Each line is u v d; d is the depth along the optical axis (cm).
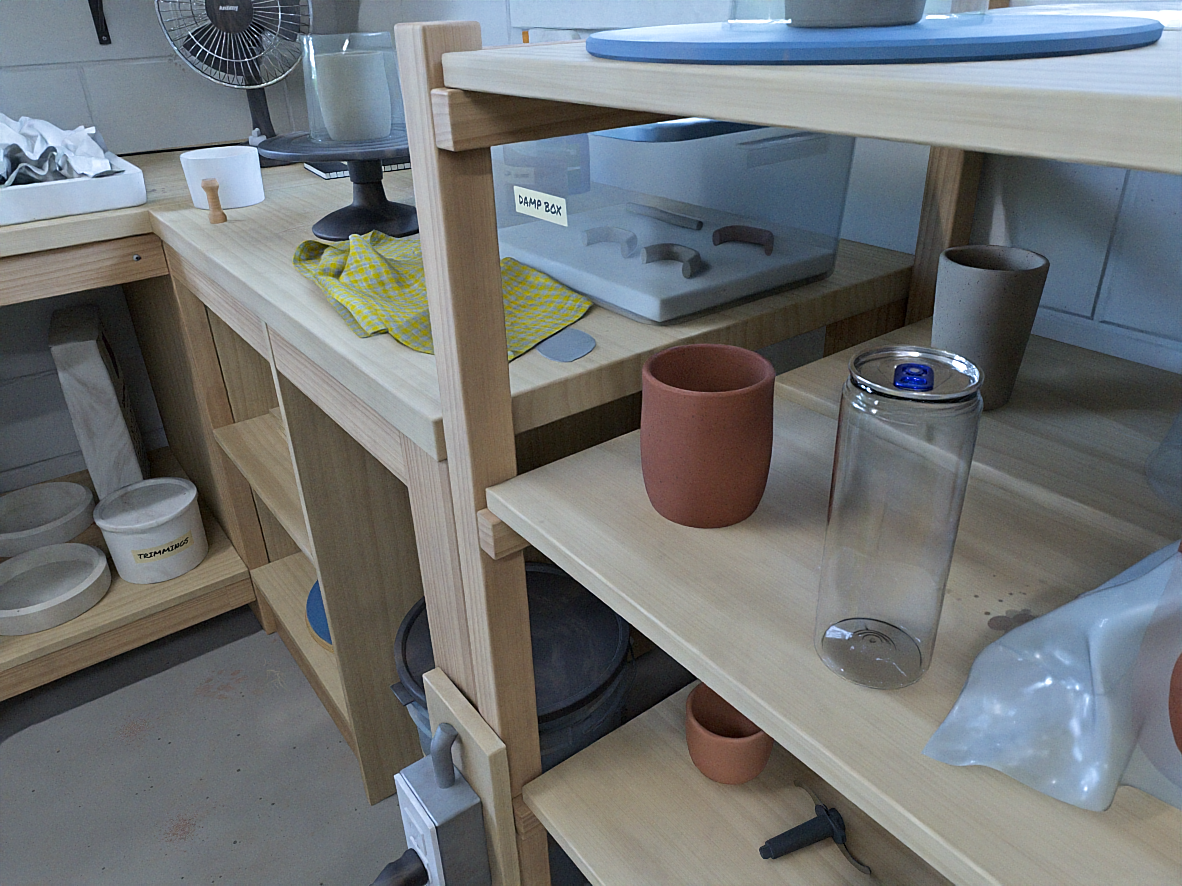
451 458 61.2
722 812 70.3
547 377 66.6
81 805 133.5
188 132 186.7
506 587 65.0
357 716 123.4
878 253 93.9
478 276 53.8
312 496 106.3
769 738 69.6
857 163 95.9
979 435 64.1
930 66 29.2
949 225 84.1
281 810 131.4
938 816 35.0
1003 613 46.0
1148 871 32.5
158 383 187.4
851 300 85.4
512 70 41.7
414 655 108.3
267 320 89.8
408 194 131.4
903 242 94.2
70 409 165.2
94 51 171.6
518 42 141.5
